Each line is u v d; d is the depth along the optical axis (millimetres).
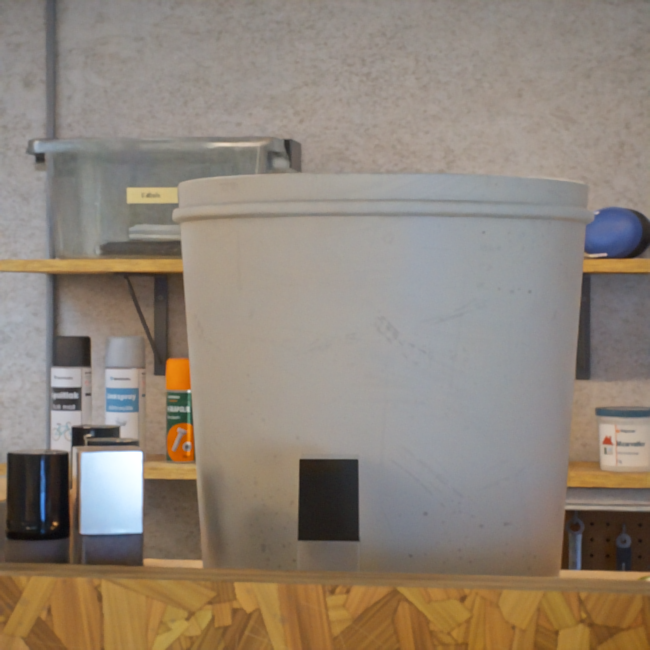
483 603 917
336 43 3146
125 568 983
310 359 1105
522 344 1125
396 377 1098
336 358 1101
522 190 1115
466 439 1110
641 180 3067
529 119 3096
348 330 1097
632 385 3075
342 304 1097
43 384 3238
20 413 3245
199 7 3183
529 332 1129
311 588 930
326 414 1105
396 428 1100
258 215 1111
